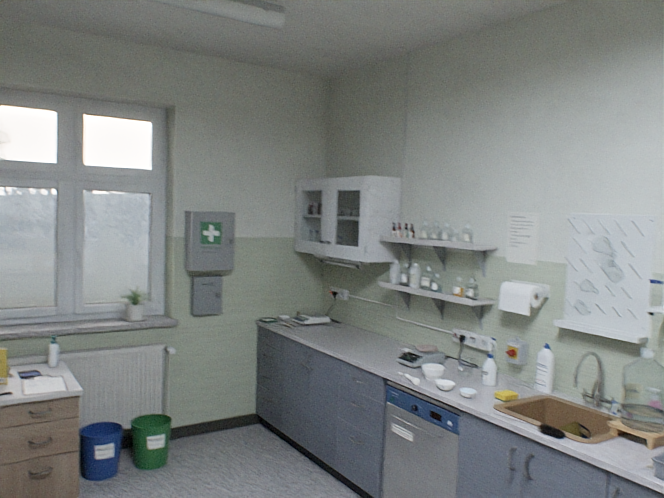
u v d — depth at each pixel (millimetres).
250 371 4892
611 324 2903
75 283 4274
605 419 2766
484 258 3602
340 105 4934
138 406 4273
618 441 2474
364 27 3662
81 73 4007
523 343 3312
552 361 3110
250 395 4909
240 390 4854
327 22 3590
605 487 2280
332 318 5064
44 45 3872
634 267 2803
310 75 4990
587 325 3009
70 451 3362
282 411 4521
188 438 4601
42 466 3286
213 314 4672
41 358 3892
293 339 4325
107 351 4122
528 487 2586
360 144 4696
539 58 3260
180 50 4355
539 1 3120
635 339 2717
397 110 4303
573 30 3081
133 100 4256
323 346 4021
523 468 2608
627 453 2349
